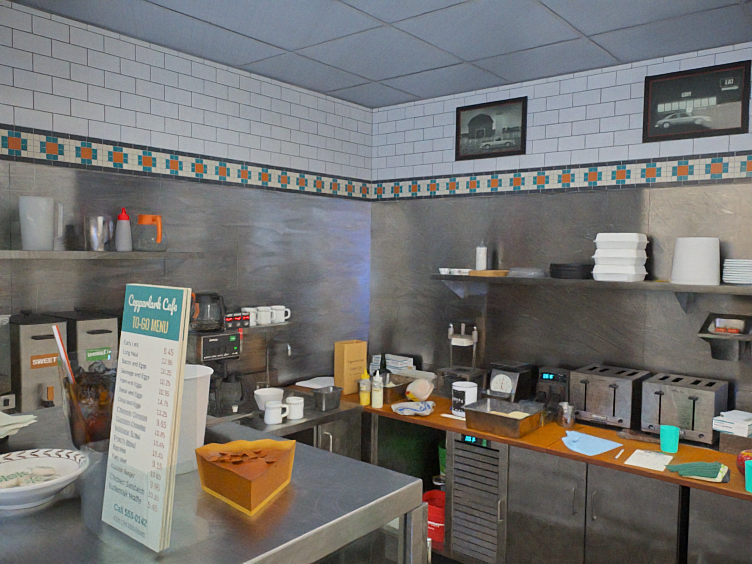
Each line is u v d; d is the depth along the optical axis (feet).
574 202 11.293
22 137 8.542
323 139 13.059
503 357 12.313
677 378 9.849
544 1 8.091
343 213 13.647
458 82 11.983
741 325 9.475
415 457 11.929
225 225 11.224
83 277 9.278
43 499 1.990
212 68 10.858
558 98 11.422
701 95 9.898
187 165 10.560
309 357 13.039
